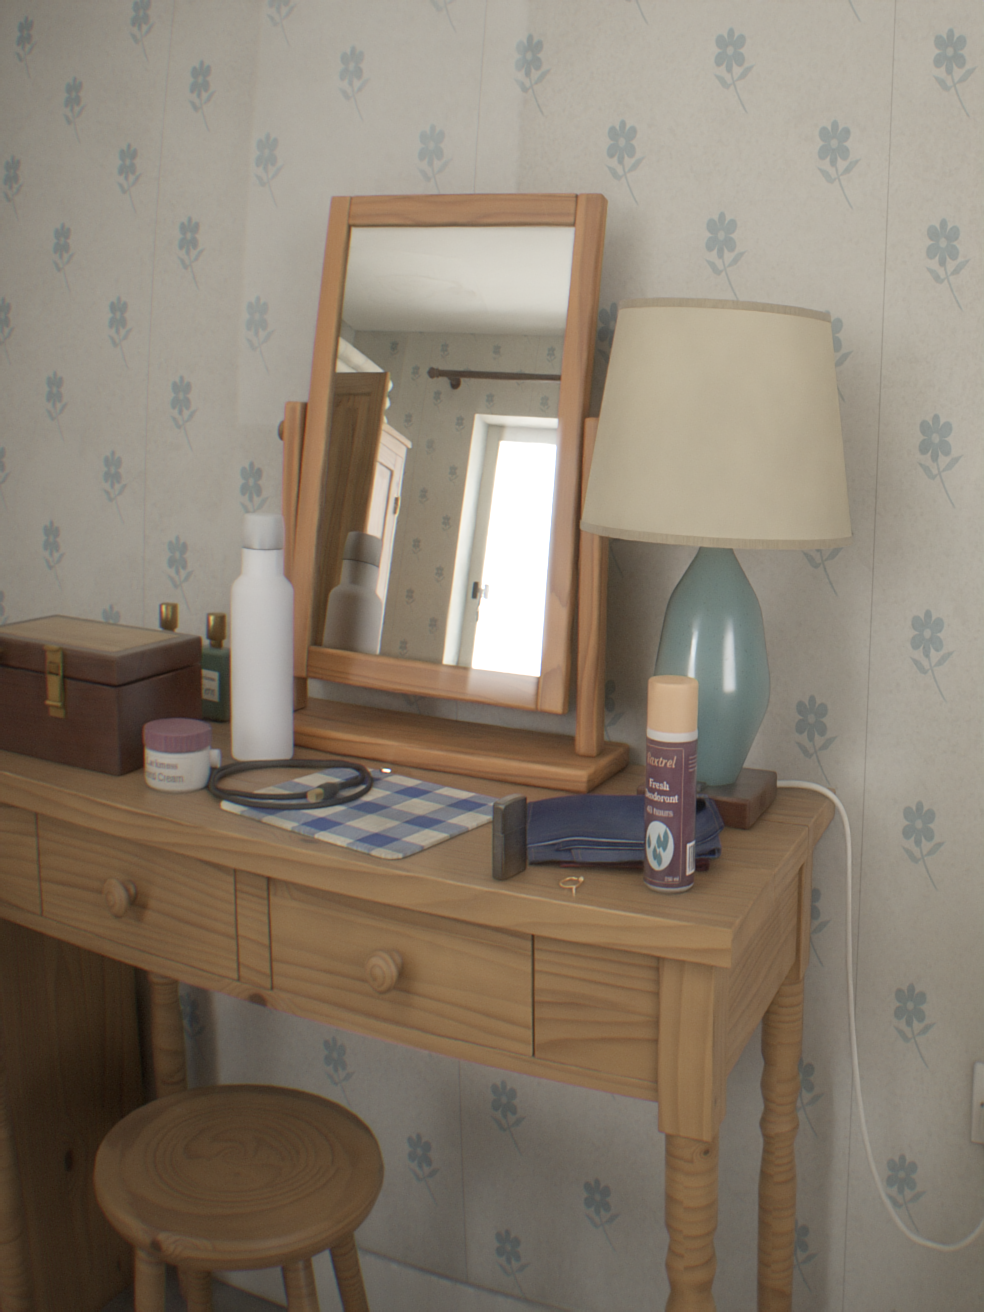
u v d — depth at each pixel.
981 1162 1.469
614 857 1.139
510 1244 1.580
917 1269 1.485
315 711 1.504
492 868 1.088
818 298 1.485
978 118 1.450
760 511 1.227
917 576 1.471
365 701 1.598
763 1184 1.430
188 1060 1.668
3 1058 1.373
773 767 1.504
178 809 1.153
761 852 1.226
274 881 1.134
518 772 1.379
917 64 1.461
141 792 1.185
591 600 1.417
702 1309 1.073
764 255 1.495
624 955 1.072
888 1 1.465
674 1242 1.072
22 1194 1.384
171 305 1.645
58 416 1.687
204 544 1.640
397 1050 1.602
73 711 1.226
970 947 1.467
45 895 1.192
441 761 1.395
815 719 1.494
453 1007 1.102
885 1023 1.486
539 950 1.086
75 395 1.680
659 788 1.091
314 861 1.096
